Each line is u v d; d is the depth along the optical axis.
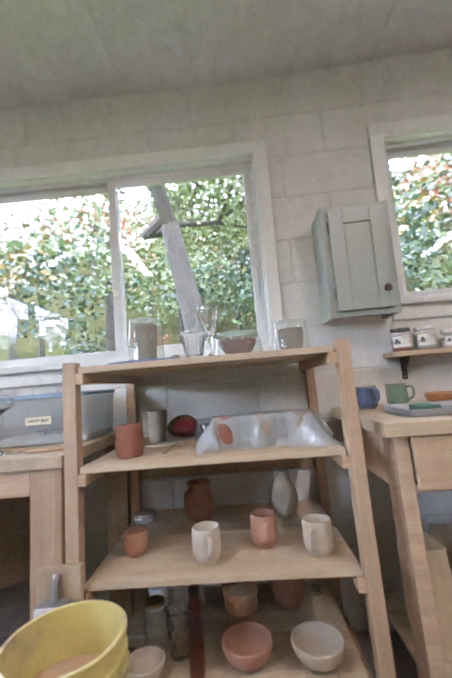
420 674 1.000
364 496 0.967
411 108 1.712
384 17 1.557
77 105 1.831
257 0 1.441
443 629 1.099
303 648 1.093
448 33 1.662
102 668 0.553
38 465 1.029
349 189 1.687
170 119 1.789
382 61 1.748
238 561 1.047
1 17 1.436
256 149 1.722
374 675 1.265
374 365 1.588
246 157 1.747
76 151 1.803
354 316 1.456
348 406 0.996
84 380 1.066
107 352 1.759
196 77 1.757
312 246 1.668
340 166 1.703
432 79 1.721
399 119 1.710
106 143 1.797
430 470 0.971
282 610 1.307
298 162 1.719
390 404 1.393
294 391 1.598
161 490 1.587
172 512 1.498
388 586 1.485
